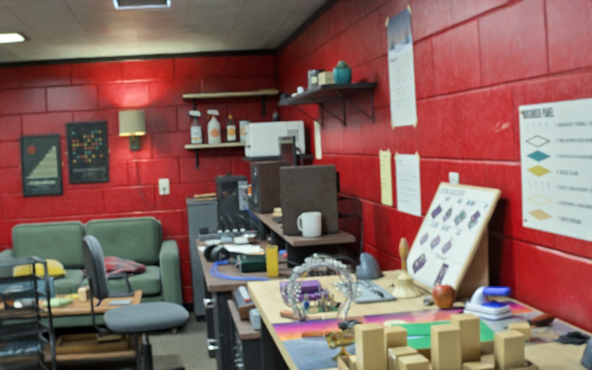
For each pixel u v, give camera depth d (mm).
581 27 1577
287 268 3443
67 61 5870
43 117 5869
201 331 5425
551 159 1755
